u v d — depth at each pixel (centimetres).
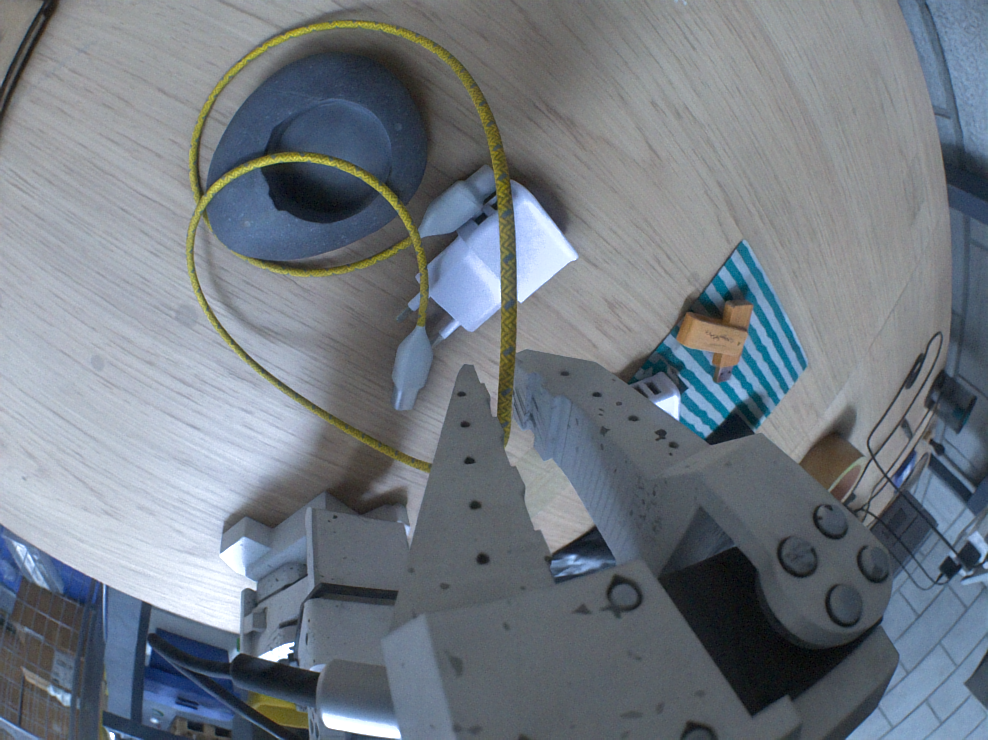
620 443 7.7
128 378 15.5
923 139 23.3
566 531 30.6
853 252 26.4
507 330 8.9
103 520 18.3
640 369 24.5
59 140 9.3
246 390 18.0
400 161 13.4
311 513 18.1
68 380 14.2
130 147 11.2
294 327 17.4
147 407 16.6
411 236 14.8
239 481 20.2
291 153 11.5
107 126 10.2
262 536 21.3
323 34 11.9
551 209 18.4
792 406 33.2
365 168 14.4
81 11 6.6
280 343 17.6
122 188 11.8
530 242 16.6
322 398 19.5
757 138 19.2
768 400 30.9
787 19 15.5
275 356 17.8
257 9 10.4
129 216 12.5
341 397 19.8
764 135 19.2
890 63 18.3
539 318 21.0
